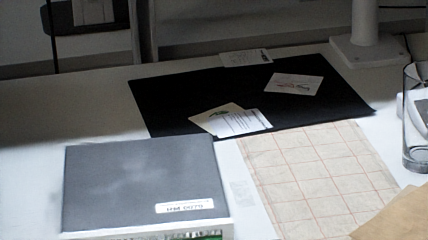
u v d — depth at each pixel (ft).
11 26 6.335
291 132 4.769
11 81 5.516
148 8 5.624
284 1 6.491
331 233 3.948
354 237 3.893
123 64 5.907
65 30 6.090
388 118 4.861
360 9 5.535
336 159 4.488
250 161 4.528
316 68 5.450
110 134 4.854
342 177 4.349
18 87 5.434
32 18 6.449
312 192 4.248
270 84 5.280
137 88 5.332
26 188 4.406
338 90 5.177
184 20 6.254
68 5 6.506
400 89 5.162
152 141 4.398
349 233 3.940
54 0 6.757
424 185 4.235
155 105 5.126
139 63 5.650
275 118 4.911
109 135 4.844
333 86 5.225
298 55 5.644
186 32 6.061
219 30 6.064
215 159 4.219
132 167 4.189
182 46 5.900
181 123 4.921
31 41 6.067
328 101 5.057
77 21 6.117
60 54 5.843
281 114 4.948
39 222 4.138
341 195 4.211
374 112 4.929
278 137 4.729
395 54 5.486
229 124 4.868
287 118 4.904
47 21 6.247
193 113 5.017
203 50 5.937
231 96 5.172
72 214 3.864
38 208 4.242
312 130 4.777
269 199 4.214
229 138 4.752
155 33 5.585
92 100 5.226
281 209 4.135
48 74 5.847
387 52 5.517
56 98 5.274
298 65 5.499
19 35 6.175
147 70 5.554
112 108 5.124
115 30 6.157
